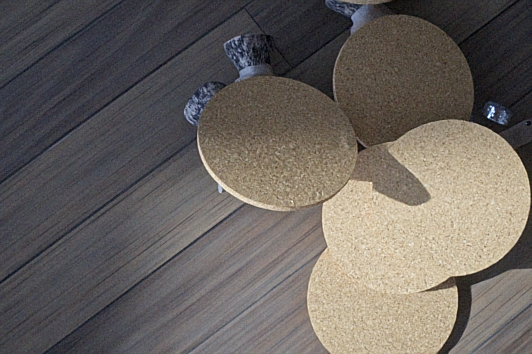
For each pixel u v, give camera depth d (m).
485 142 0.469
